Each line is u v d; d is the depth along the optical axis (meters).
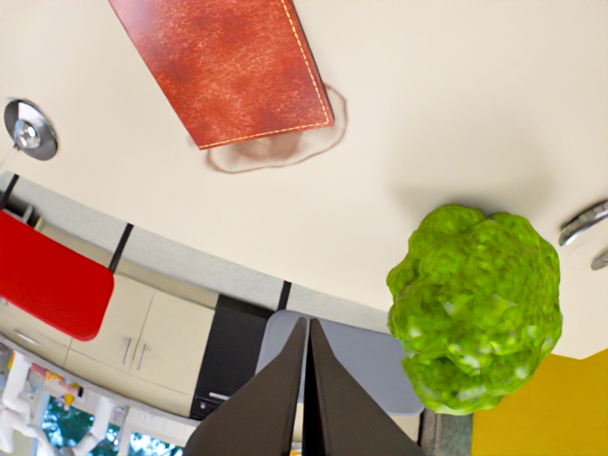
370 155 0.224
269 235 0.314
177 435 2.090
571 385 0.786
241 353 2.065
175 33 0.161
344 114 0.201
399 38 0.157
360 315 2.251
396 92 0.184
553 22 0.122
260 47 0.165
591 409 0.677
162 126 0.227
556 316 0.183
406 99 0.186
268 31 0.157
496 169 0.213
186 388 1.824
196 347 1.982
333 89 0.189
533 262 0.178
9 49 0.167
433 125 0.196
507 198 0.232
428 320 0.186
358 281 0.358
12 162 0.281
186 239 0.343
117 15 0.150
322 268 0.347
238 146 0.234
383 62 0.170
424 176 0.231
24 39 0.163
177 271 2.142
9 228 0.652
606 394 0.659
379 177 0.239
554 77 0.148
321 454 0.068
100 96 0.208
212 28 0.158
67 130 0.237
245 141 0.229
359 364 0.759
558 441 0.710
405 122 0.199
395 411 0.734
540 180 0.211
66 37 0.166
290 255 0.336
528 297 0.167
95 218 1.798
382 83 0.181
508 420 0.905
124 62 0.185
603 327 0.403
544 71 0.147
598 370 0.728
